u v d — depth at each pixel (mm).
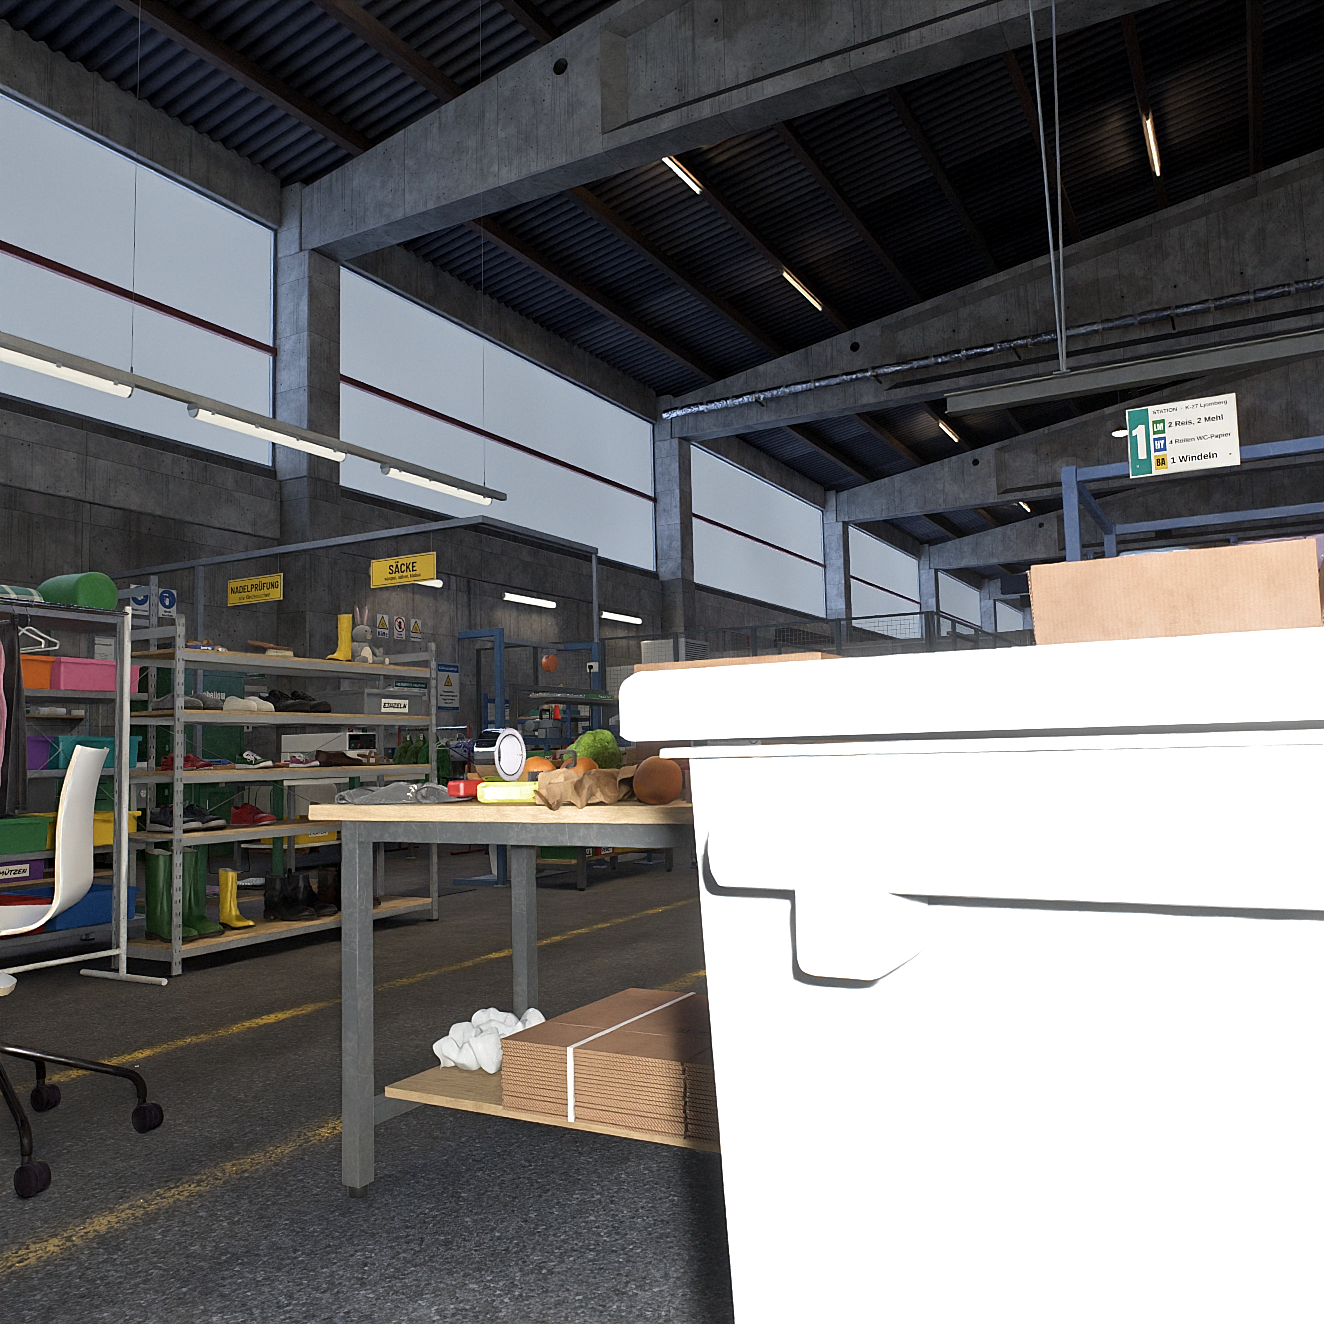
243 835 4831
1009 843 321
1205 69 13313
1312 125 14930
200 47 9968
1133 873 304
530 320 16569
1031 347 16993
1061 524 33298
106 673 5176
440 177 11248
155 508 10638
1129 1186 360
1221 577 1631
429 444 14518
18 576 9442
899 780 400
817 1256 411
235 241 11875
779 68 9628
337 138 11497
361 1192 2177
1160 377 5288
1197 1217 350
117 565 10281
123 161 10713
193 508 11024
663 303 16797
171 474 10820
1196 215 15931
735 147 13302
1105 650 352
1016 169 14843
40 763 4870
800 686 399
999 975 381
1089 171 15124
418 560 7667
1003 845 321
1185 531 31686
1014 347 16645
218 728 10398
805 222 15187
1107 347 16383
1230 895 295
